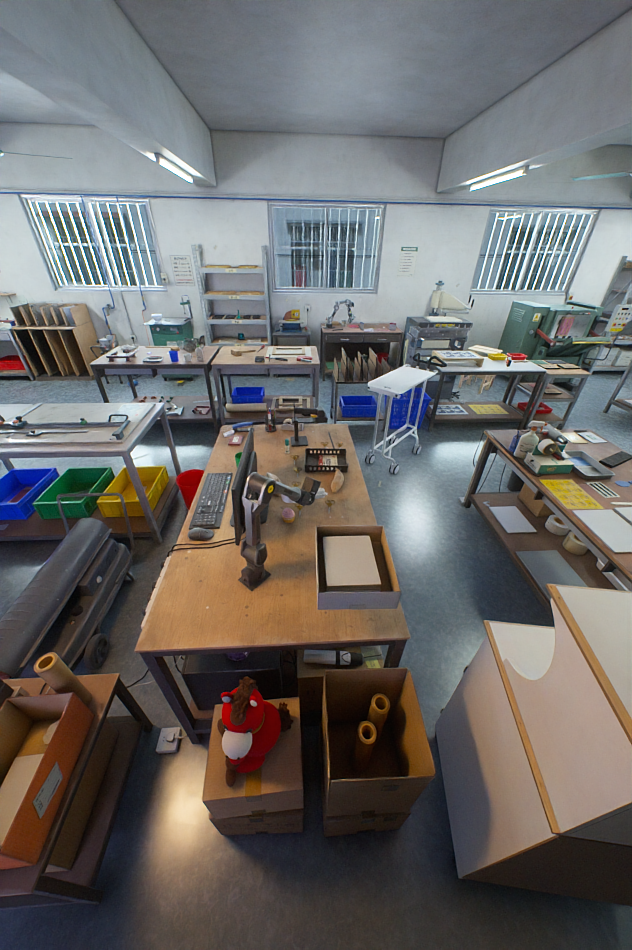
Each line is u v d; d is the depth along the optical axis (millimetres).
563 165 4793
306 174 4688
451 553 2548
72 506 2539
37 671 1041
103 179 4596
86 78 1755
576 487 2003
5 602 2149
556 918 1167
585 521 1740
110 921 1148
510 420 4182
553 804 742
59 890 983
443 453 3776
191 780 1452
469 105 3490
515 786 890
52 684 1086
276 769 1064
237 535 1348
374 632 1110
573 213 5174
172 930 1135
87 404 2588
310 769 1488
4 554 2475
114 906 1174
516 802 880
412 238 5192
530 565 2236
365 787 972
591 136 2338
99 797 1302
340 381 3818
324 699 1133
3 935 1122
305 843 1304
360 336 5318
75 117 4035
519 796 869
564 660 741
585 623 704
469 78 2930
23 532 2470
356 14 2142
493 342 6192
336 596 978
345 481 1814
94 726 1175
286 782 1039
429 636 2003
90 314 5540
